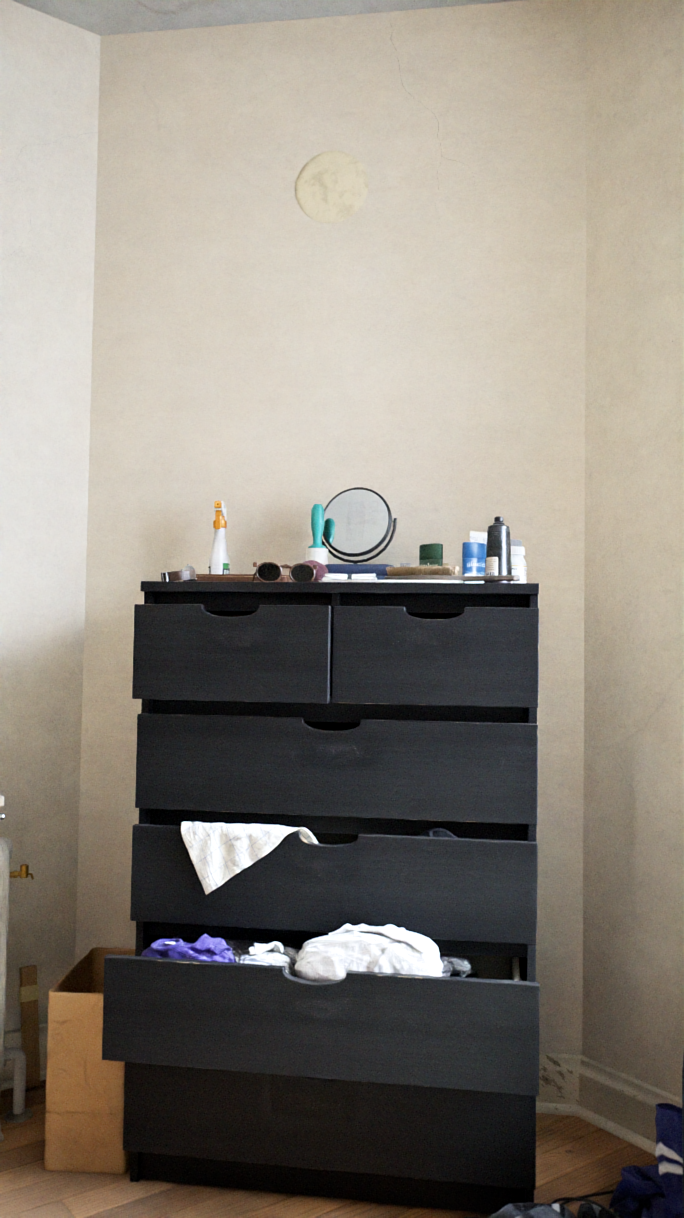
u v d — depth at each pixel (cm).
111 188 262.4
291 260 254.0
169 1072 193.7
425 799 190.8
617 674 230.0
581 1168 206.7
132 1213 187.8
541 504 241.4
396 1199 191.3
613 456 233.4
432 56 250.9
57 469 254.7
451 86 249.7
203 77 260.0
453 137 249.0
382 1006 176.4
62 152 257.9
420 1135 185.9
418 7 251.3
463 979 174.9
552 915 236.5
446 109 249.7
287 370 252.8
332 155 252.8
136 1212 188.2
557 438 241.6
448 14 250.7
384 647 192.2
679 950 213.8
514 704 187.9
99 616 257.3
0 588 245.3
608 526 233.8
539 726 239.0
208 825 196.0
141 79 262.6
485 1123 184.2
